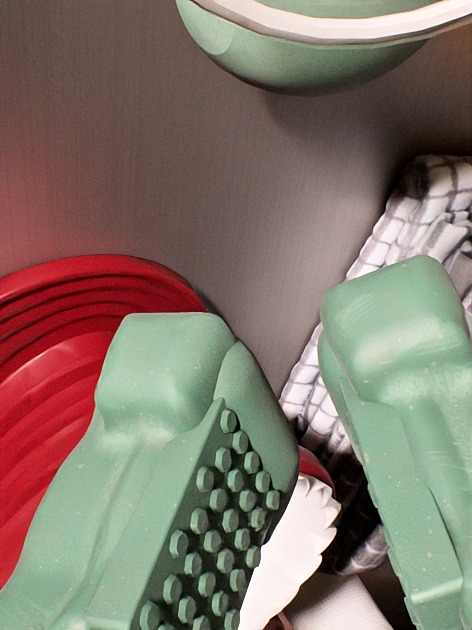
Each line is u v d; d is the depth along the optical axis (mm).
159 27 246
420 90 315
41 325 294
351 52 202
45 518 113
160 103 263
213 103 273
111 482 113
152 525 105
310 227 335
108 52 243
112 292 298
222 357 116
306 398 396
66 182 265
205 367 114
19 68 234
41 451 269
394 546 93
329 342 110
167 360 113
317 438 385
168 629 102
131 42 245
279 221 324
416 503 95
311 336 384
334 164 318
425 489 96
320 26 101
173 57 255
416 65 306
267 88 217
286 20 98
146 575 100
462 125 340
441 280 107
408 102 316
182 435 113
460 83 323
